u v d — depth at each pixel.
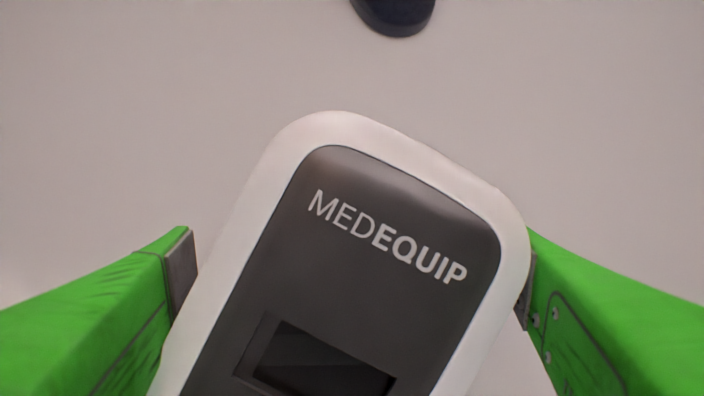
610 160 0.272
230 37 0.286
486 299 0.112
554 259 0.111
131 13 0.289
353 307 0.111
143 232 0.242
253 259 0.110
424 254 0.111
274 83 0.276
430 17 0.290
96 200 0.247
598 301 0.090
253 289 0.110
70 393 0.072
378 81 0.281
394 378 0.112
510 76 0.287
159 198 0.249
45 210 0.243
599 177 0.268
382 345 0.111
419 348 0.111
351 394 0.112
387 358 0.110
